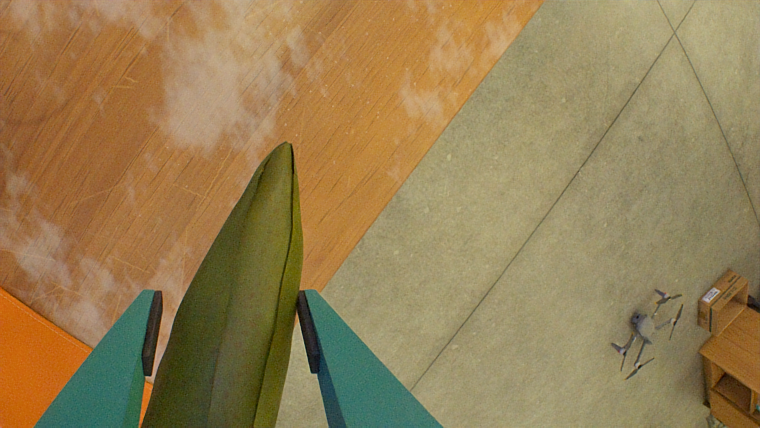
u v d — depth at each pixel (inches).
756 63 85.01
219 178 15.54
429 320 70.40
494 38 17.92
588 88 68.29
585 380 92.99
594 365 92.48
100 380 4.21
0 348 13.88
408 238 64.13
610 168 75.61
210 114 14.74
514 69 62.07
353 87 16.38
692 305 102.18
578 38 64.61
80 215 14.00
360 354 5.21
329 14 15.19
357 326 65.54
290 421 66.40
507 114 63.98
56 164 13.19
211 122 14.84
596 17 64.69
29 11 11.39
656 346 100.94
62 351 14.92
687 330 105.13
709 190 90.32
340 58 15.85
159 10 13.05
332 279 61.51
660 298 94.87
